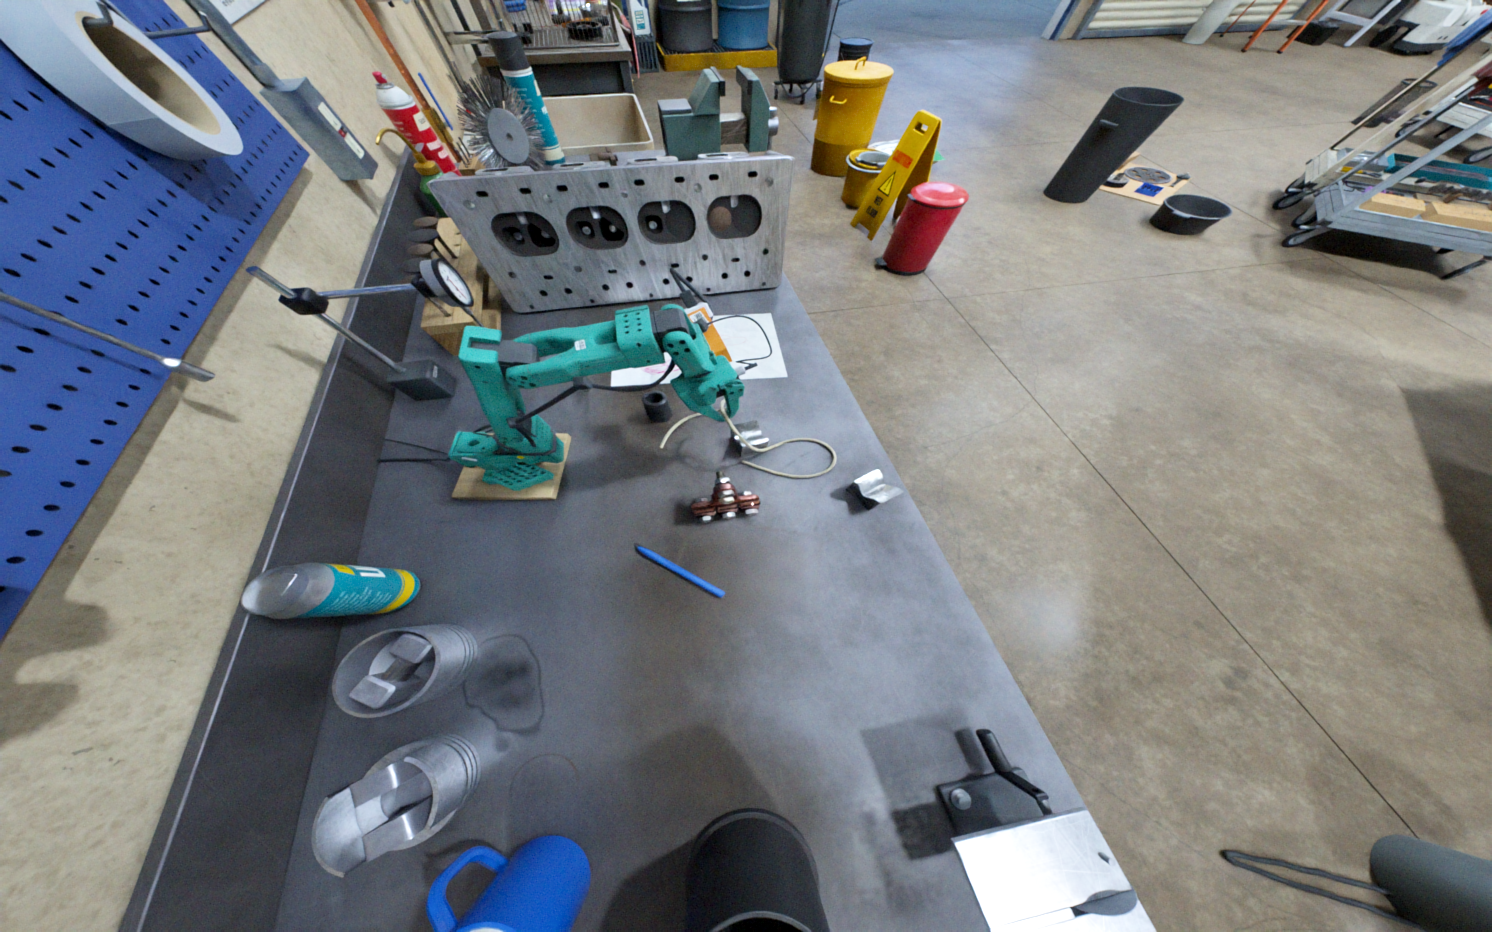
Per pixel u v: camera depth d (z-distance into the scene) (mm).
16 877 217
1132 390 1728
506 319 650
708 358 309
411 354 607
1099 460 1537
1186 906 904
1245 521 1406
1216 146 3046
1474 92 1735
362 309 544
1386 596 1272
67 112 304
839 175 2734
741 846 286
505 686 376
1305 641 1200
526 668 383
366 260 588
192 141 342
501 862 296
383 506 473
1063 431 1609
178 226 358
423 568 434
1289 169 2850
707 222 575
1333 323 1969
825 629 404
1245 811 992
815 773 343
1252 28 4711
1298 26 4515
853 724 362
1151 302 2047
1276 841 963
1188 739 1070
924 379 1754
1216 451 1562
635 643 396
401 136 648
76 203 295
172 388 340
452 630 384
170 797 266
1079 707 1107
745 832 302
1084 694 1123
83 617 262
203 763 279
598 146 1087
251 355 412
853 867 312
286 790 322
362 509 461
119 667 272
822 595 422
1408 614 1243
